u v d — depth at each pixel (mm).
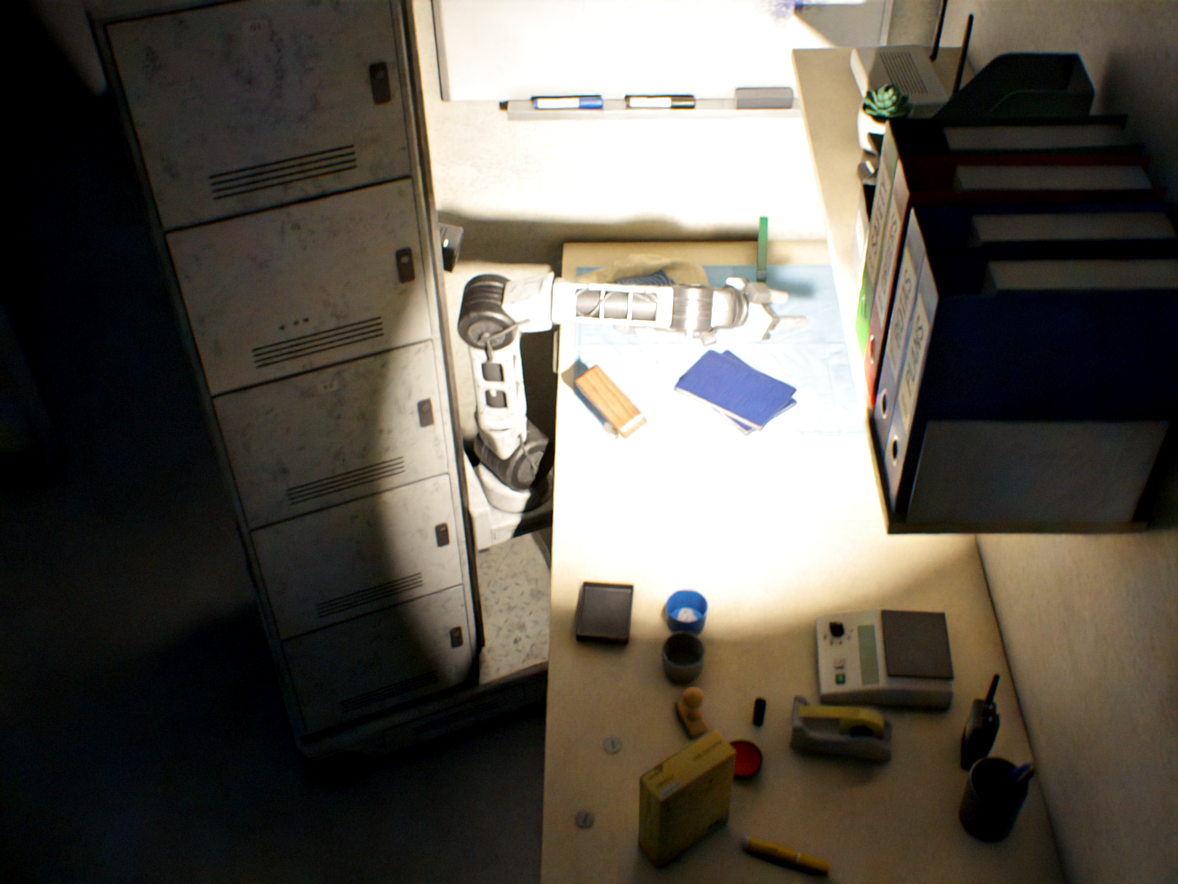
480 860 2643
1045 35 1900
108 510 3321
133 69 1630
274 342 1977
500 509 2581
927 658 2019
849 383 2553
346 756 2736
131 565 3193
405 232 1940
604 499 2344
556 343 2822
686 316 2184
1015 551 2054
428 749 2825
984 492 1505
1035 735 1962
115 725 2874
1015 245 1394
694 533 2286
